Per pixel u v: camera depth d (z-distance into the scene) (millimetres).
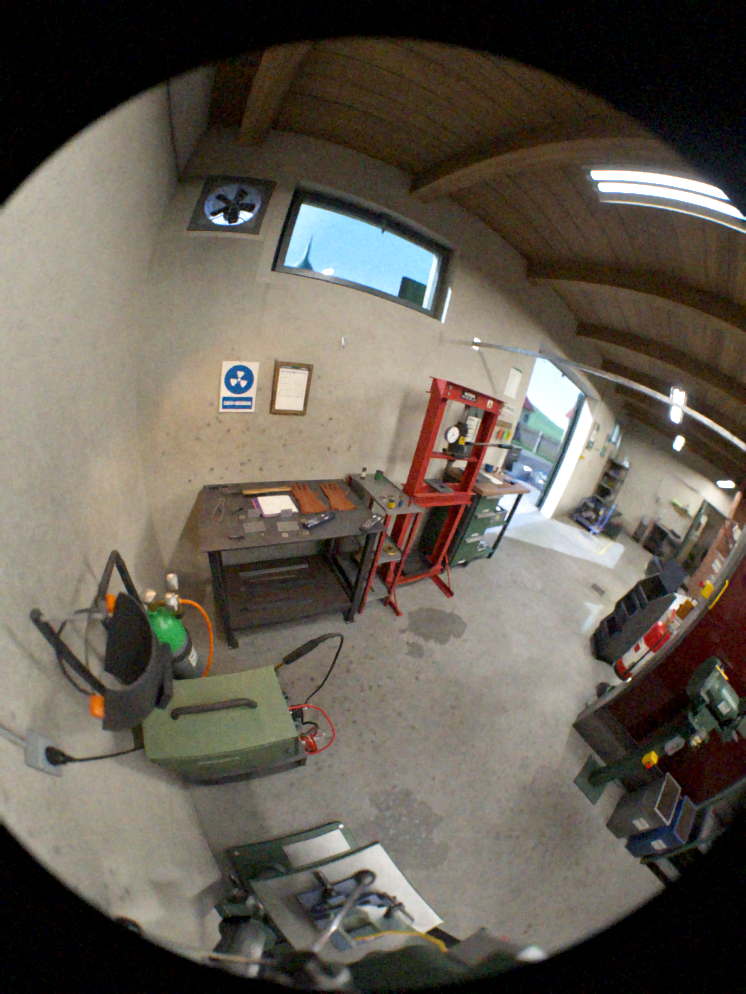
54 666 255
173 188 387
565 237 863
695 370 1034
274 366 1285
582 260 1009
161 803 367
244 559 1864
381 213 983
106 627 430
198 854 299
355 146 535
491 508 2233
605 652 1648
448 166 571
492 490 2044
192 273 786
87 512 567
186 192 451
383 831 668
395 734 1165
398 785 901
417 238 1173
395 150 549
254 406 1345
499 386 2108
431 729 1209
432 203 955
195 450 1313
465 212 1042
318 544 2125
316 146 497
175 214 517
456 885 357
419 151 528
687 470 3610
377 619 1891
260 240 831
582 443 3743
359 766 977
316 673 1423
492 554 2828
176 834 300
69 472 453
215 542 1039
